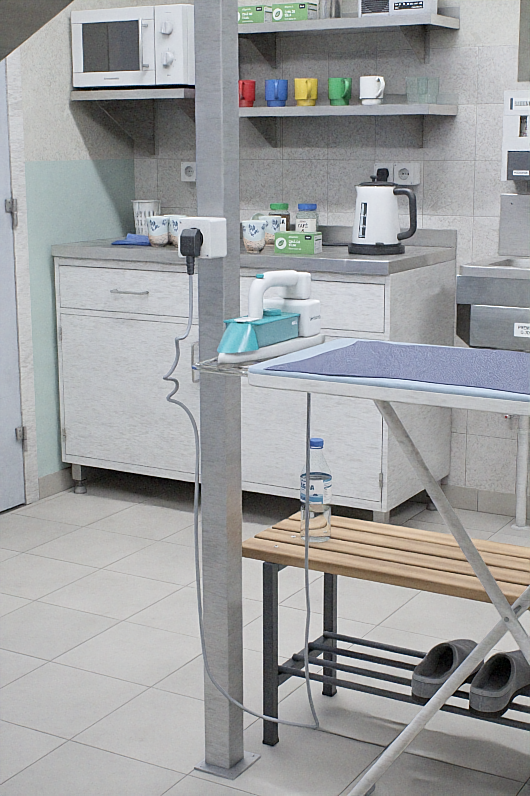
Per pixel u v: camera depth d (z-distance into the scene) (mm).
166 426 4250
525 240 4041
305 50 4318
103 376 4346
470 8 4004
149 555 3864
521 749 2633
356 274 3790
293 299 2270
